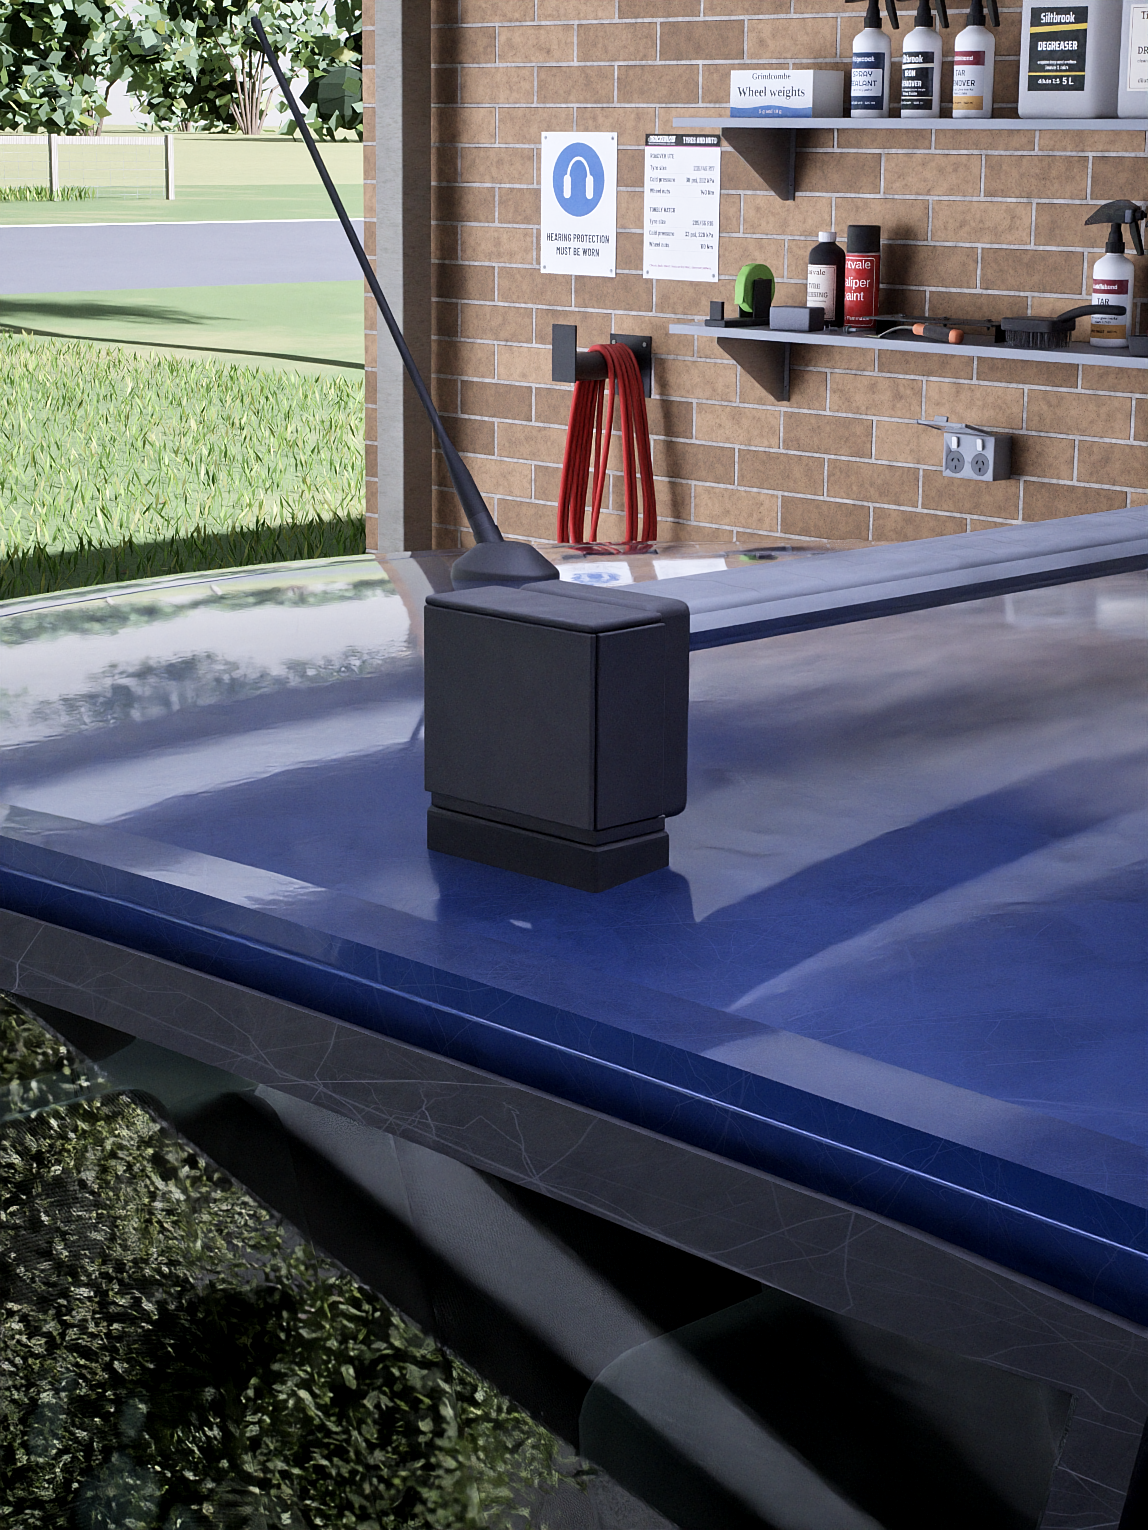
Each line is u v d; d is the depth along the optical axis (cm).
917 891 108.7
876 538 561.0
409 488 637.4
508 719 112.1
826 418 565.4
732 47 568.1
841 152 552.7
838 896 108.6
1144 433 513.5
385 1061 99.1
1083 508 525.3
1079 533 136.0
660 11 580.1
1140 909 105.8
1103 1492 77.2
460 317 635.6
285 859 116.9
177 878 111.9
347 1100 99.9
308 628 166.2
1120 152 508.2
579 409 600.6
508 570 183.7
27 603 195.6
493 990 98.4
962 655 148.0
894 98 541.7
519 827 113.3
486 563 184.8
